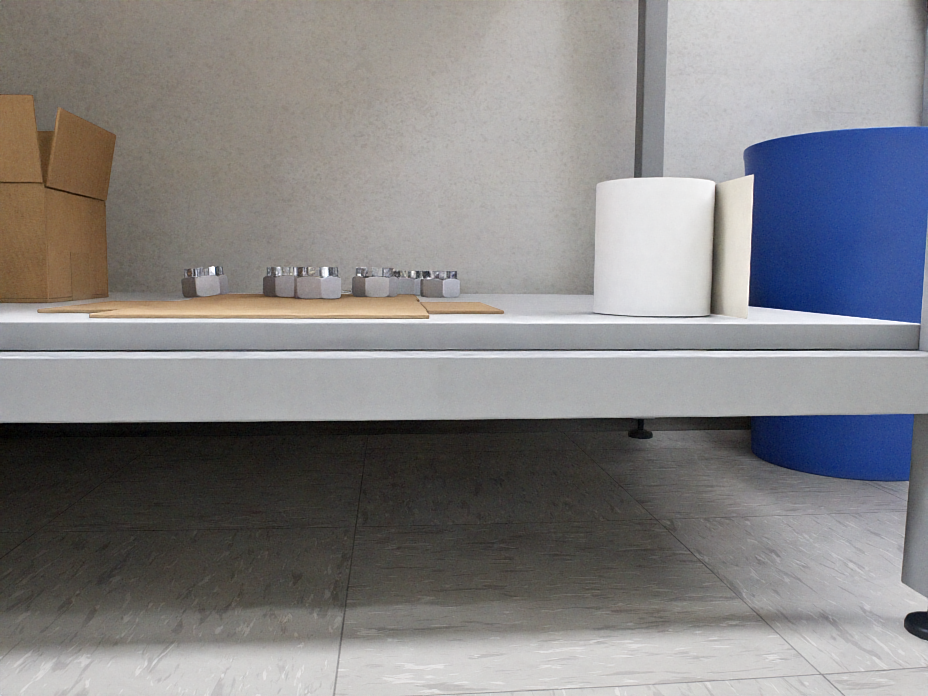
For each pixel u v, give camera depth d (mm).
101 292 851
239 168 1110
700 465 991
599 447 1090
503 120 1140
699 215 563
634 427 1205
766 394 482
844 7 1172
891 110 1197
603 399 472
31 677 457
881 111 1195
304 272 789
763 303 990
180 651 494
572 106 1148
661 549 688
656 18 1085
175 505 803
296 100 1108
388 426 1168
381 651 499
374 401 459
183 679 460
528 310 648
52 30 1065
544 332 495
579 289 1178
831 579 620
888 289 878
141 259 1110
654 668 479
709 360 476
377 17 1107
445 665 482
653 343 503
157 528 730
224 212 1115
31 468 941
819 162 893
